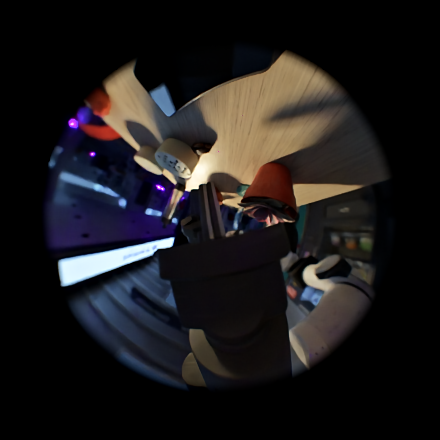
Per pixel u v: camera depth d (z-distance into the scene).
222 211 2.490
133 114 0.068
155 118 0.082
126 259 1.264
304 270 0.221
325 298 0.056
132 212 4.108
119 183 4.156
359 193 0.317
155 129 0.106
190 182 0.374
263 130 0.074
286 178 0.101
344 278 0.055
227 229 6.489
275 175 0.105
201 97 0.053
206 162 0.192
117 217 2.411
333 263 0.085
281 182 0.098
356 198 0.347
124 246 1.215
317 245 0.716
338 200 0.552
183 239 4.968
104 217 1.778
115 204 3.532
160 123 0.093
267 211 0.126
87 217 1.151
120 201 3.917
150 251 2.100
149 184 5.760
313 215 0.916
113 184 4.220
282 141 0.076
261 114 0.057
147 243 1.922
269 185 0.100
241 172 0.185
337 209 0.564
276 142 0.082
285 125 0.056
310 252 0.782
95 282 0.598
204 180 0.305
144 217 4.548
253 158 0.130
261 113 0.056
